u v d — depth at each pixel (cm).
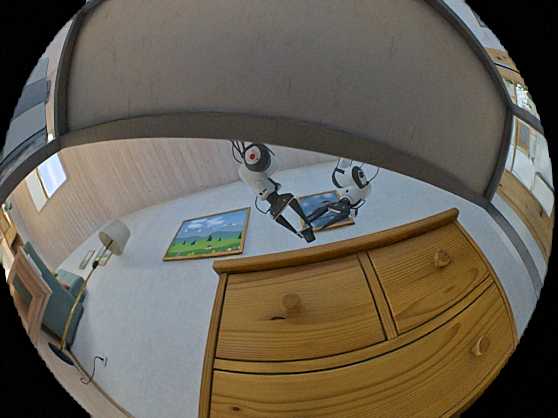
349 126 21.9
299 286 30.1
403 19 9.6
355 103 19.9
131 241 150.1
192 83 18.0
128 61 13.5
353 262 31.1
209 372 18.1
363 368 15.0
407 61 14.6
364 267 29.7
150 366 46.0
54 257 136.7
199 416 10.3
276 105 20.6
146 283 96.8
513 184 27.6
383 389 10.8
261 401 13.7
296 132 19.6
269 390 15.3
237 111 20.9
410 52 13.4
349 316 22.8
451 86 14.5
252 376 17.6
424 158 23.7
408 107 19.1
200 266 103.4
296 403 12.9
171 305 80.2
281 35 14.8
